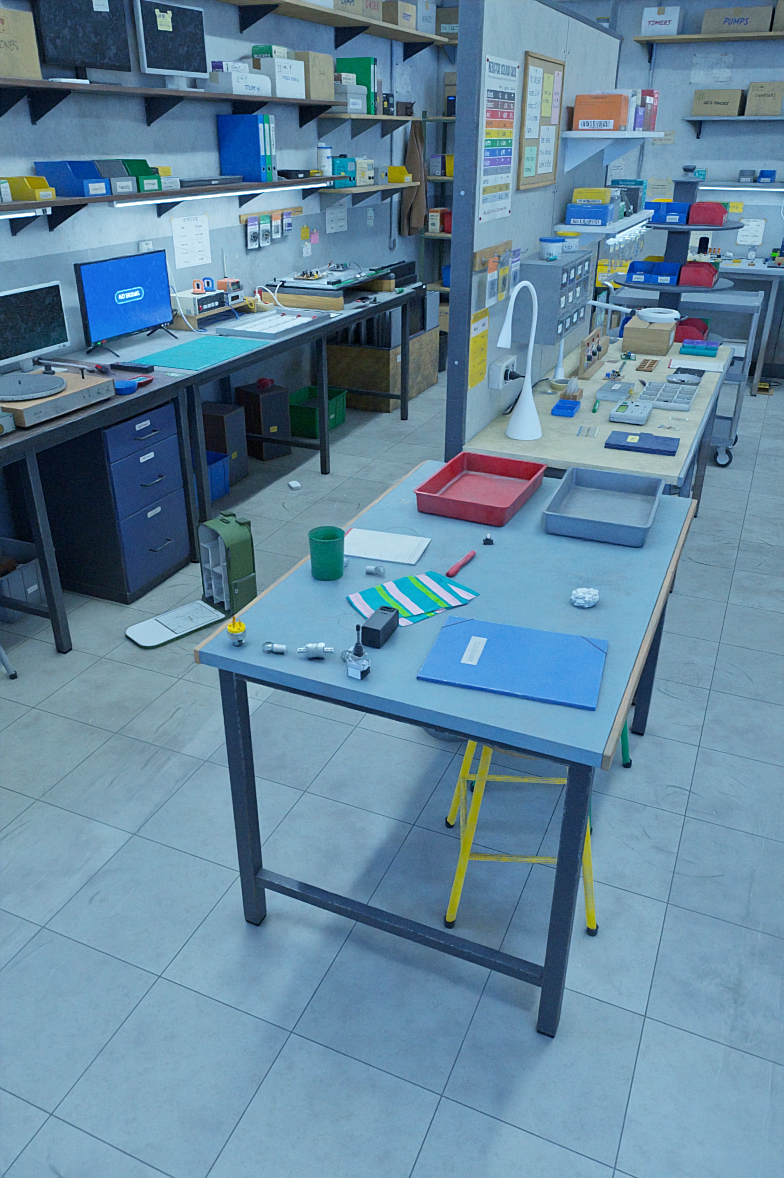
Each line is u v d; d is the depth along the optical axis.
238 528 3.226
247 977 1.904
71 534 3.361
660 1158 1.570
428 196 6.927
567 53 2.885
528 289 2.761
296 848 2.247
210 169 4.360
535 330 2.806
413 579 1.918
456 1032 1.789
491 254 2.518
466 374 2.543
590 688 1.542
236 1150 1.580
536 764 2.550
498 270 2.645
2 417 2.678
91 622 3.280
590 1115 1.639
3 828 2.308
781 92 5.667
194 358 3.635
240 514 4.213
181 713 2.768
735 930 2.021
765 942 1.991
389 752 2.597
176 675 2.962
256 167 4.337
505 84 2.386
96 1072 1.710
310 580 1.929
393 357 5.627
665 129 6.209
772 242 6.238
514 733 1.447
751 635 3.212
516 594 1.874
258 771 2.518
